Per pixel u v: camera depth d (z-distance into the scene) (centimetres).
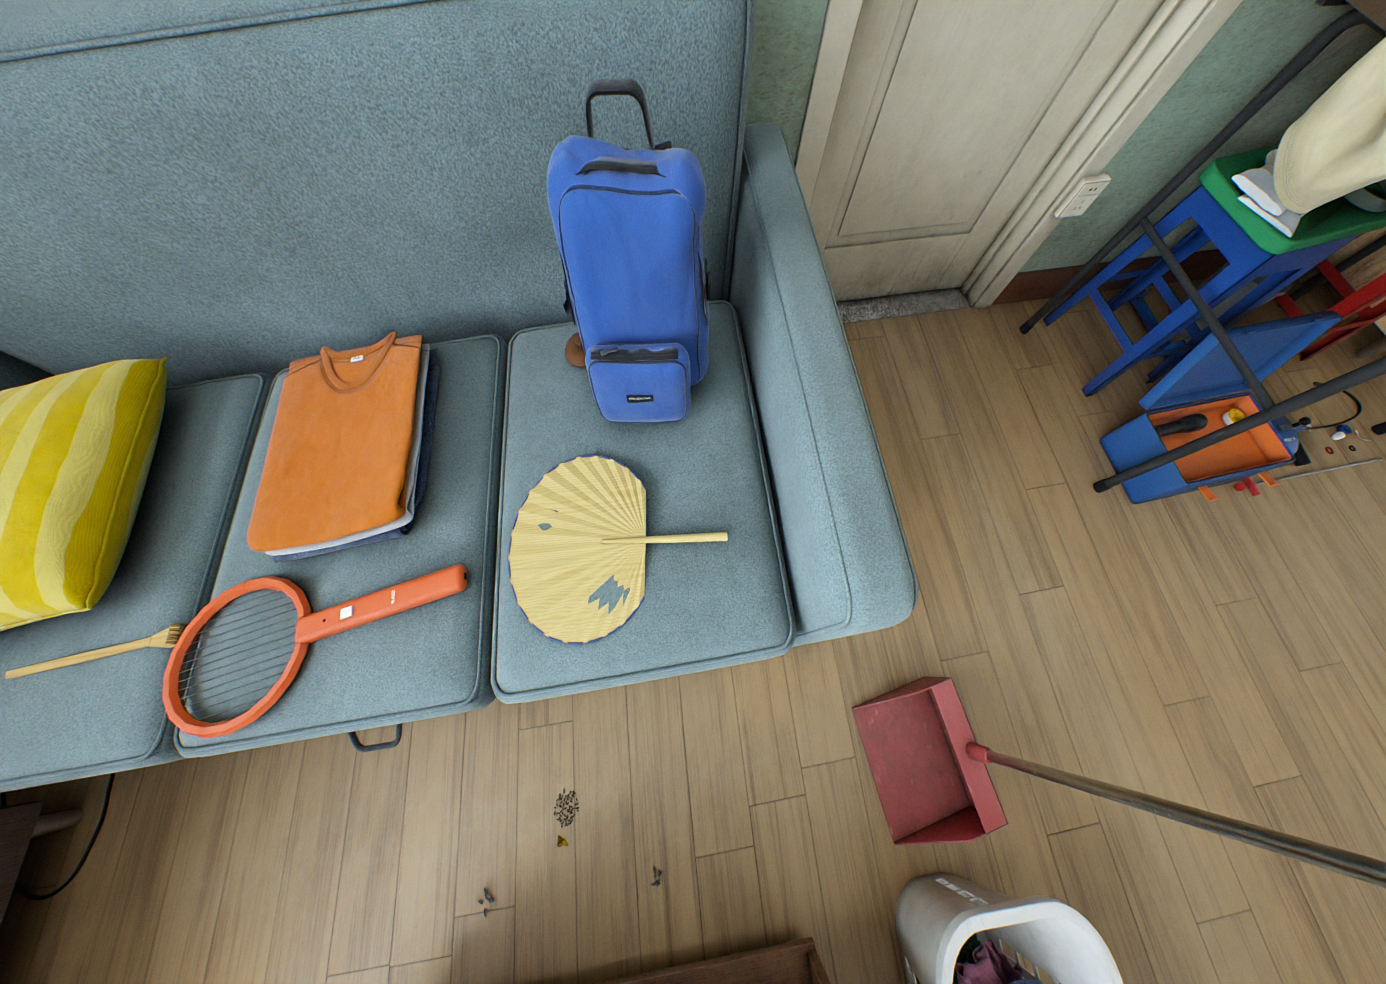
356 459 60.5
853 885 81.6
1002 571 102.5
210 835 85.0
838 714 92.2
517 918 80.3
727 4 47.7
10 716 54.5
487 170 56.4
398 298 73.1
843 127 85.6
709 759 89.5
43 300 61.5
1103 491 108.2
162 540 62.8
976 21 72.9
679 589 60.1
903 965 76.5
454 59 46.9
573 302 53.4
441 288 72.9
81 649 57.5
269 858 83.6
